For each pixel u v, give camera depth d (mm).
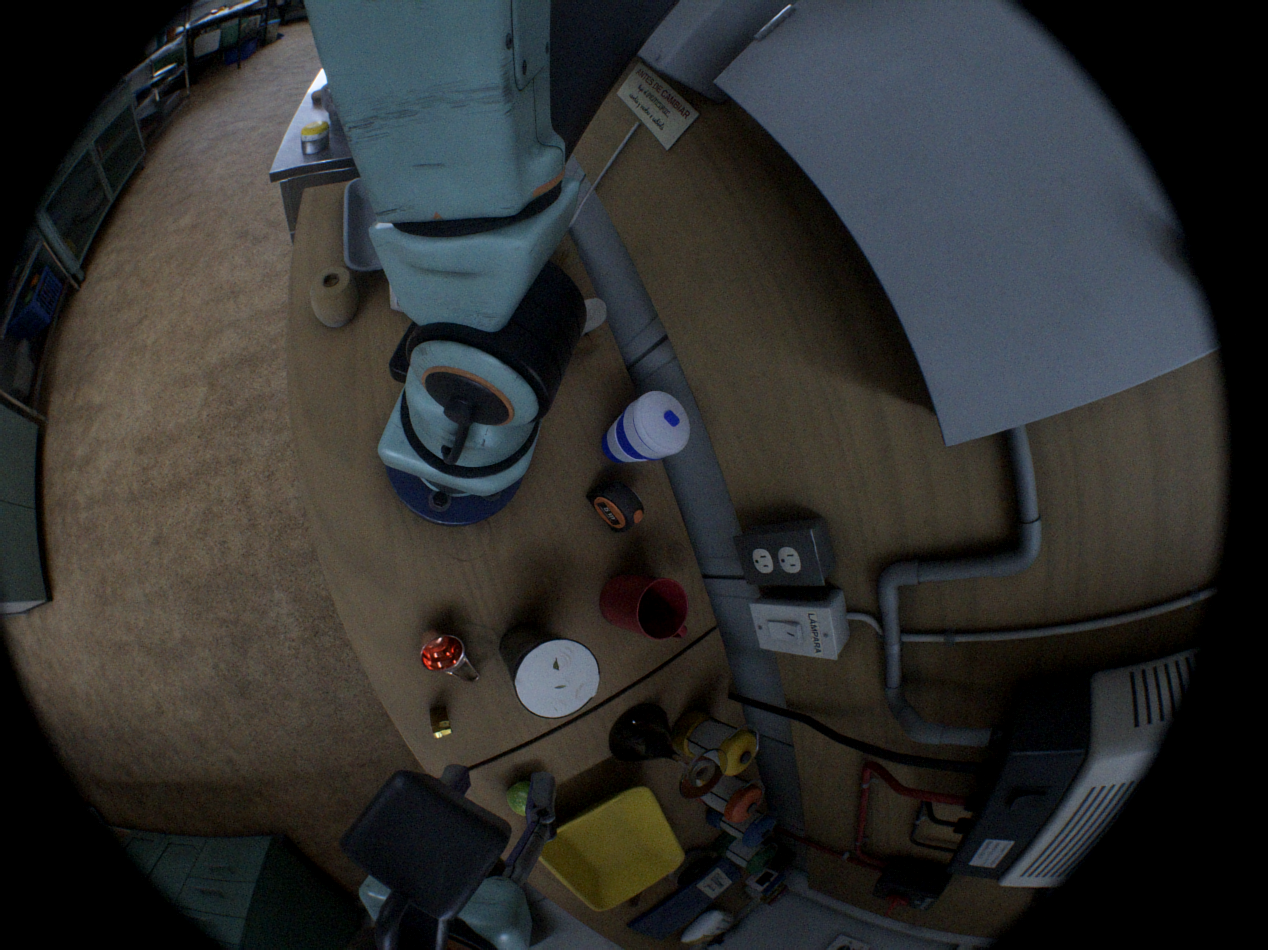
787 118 152
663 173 378
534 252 94
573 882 270
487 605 401
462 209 74
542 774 140
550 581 446
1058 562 123
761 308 347
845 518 327
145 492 556
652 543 534
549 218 93
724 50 174
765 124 168
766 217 297
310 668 807
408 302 119
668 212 400
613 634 469
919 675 254
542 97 65
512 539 436
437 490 359
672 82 289
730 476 457
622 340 672
